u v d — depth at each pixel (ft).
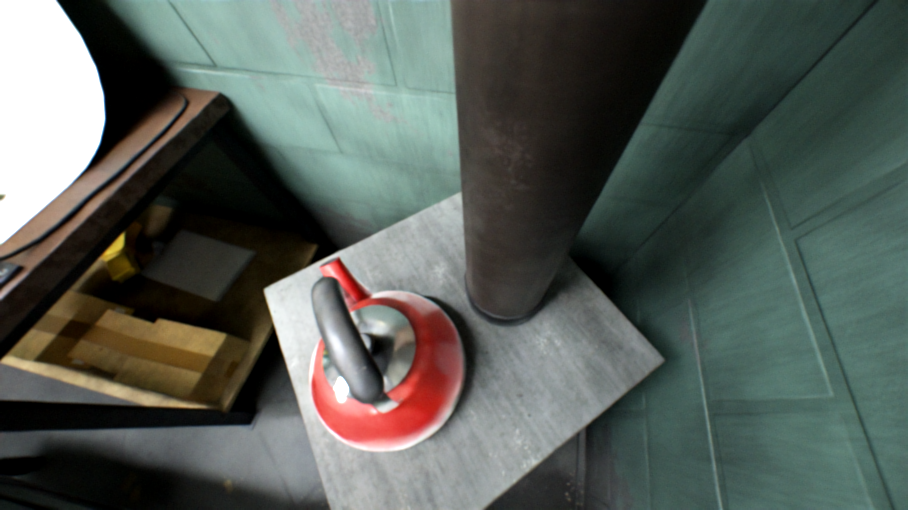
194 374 2.741
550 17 0.362
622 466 2.306
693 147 1.793
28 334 2.863
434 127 2.095
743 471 1.297
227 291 3.536
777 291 1.298
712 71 1.441
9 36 1.792
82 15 1.945
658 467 1.869
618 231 2.620
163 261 3.696
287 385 3.494
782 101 1.459
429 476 1.196
